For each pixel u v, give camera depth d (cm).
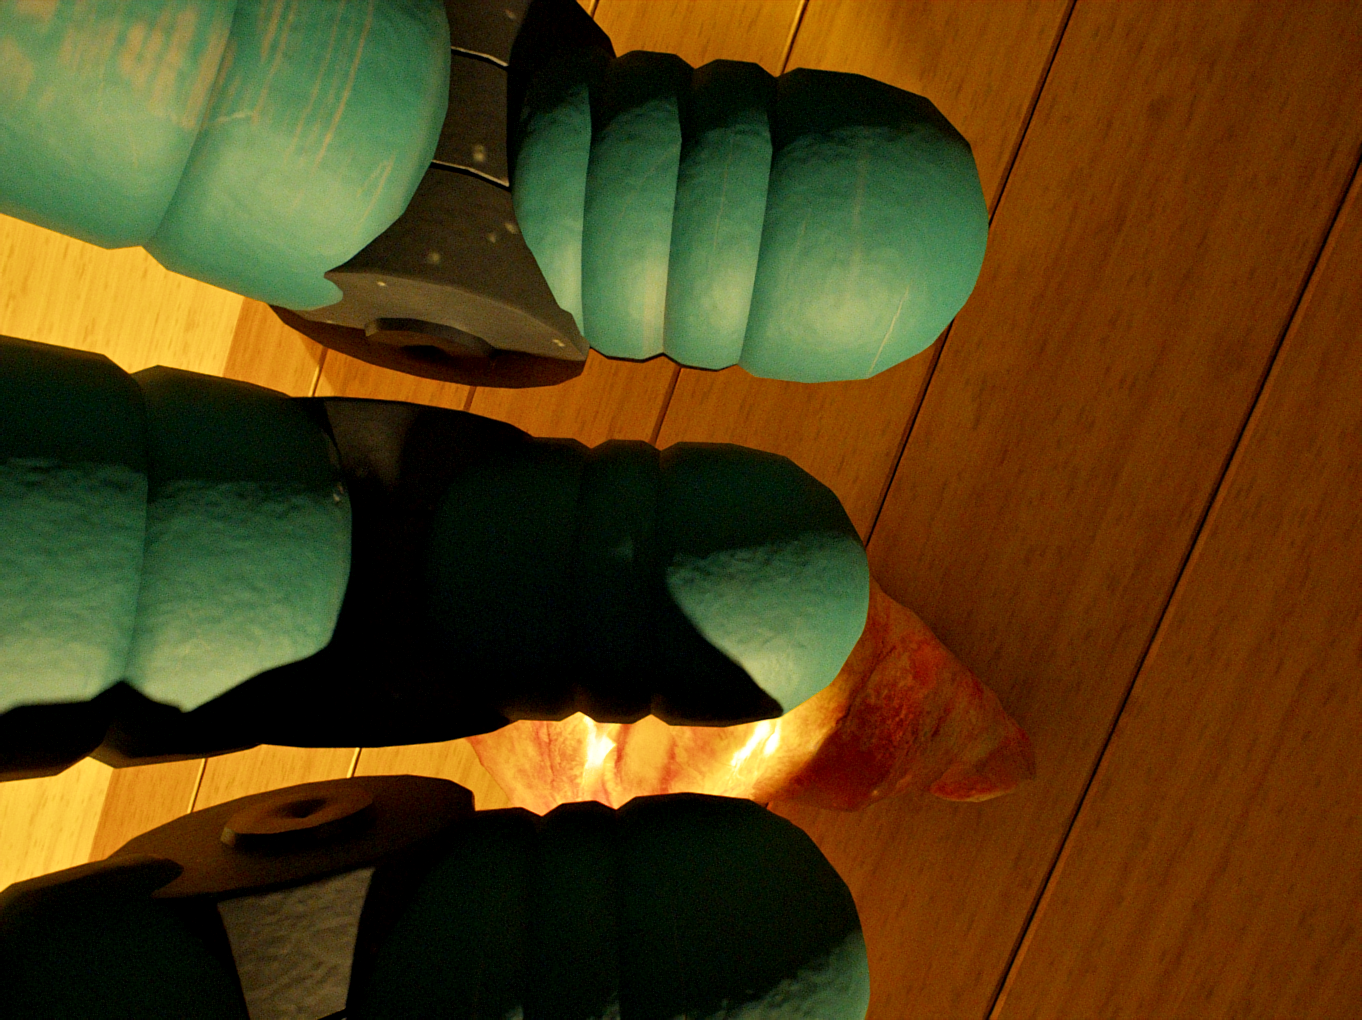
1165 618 11.7
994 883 12.5
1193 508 11.6
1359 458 10.9
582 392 15.8
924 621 13.1
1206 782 11.4
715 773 11.3
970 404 12.9
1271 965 11.1
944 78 13.2
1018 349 12.6
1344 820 10.8
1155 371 11.8
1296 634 11.1
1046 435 12.4
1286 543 11.1
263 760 19.0
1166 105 11.9
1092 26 12.3
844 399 13.7
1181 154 11.8
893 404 13.3
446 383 17.1
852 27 13.8
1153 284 11.9
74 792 20.1
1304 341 11.1
